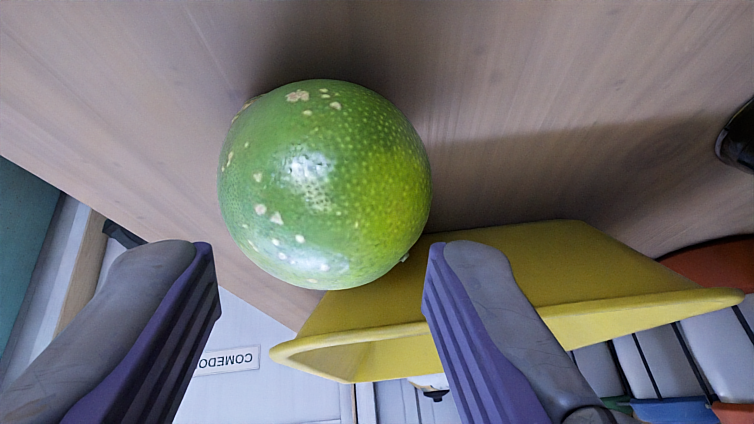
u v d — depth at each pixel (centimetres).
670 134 15.0
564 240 18.4
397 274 17.3
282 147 7.7
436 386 84.7
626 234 25.2
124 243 110.2
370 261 8.5
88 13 8.2
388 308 15.4
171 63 9.5
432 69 10.6
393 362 39.3
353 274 8.7
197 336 5.9
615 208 21.0
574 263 16.8
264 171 7.7
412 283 16.6
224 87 10.4
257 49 9.4
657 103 13.1
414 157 8.7
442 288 6.0
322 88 8.5
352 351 30.7
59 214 150.2
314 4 8.6
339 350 25.8
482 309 5.2
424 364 39.5
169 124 11.4
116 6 8.1
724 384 27.1
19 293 127.2
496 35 9.8
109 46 8.9
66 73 9.5
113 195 14.4
